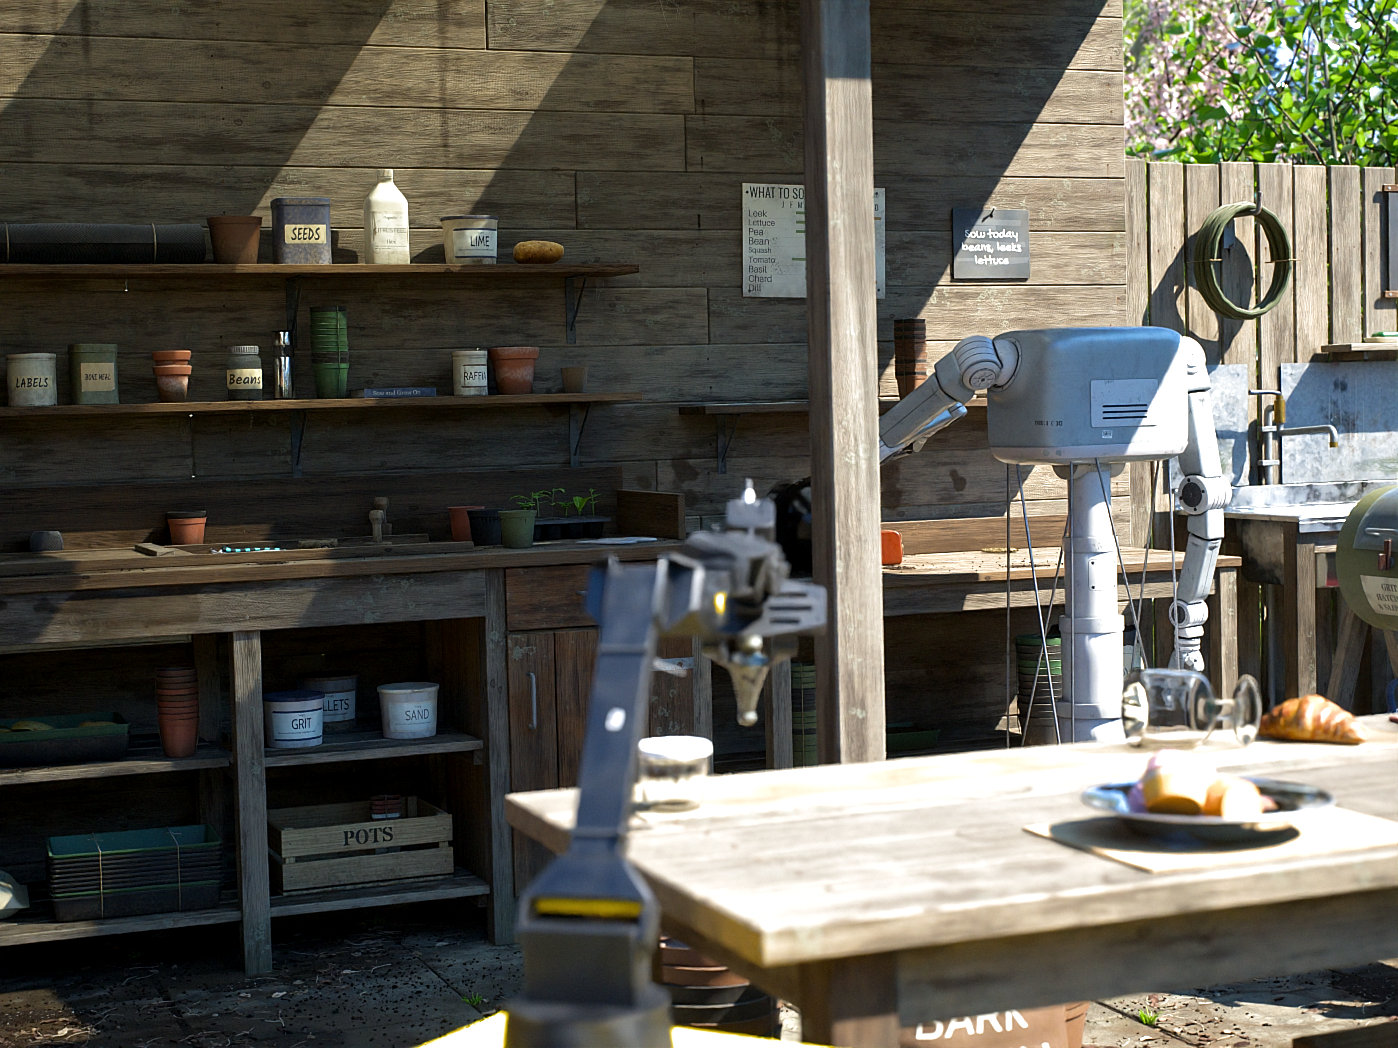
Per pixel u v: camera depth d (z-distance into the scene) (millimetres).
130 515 5417
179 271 5272
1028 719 5302
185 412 5488
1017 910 2027
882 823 2400
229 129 5501
